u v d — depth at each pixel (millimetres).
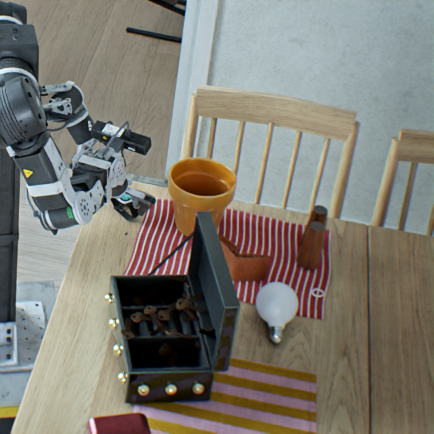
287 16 3112
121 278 2026
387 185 2451
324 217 2185
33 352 2326
